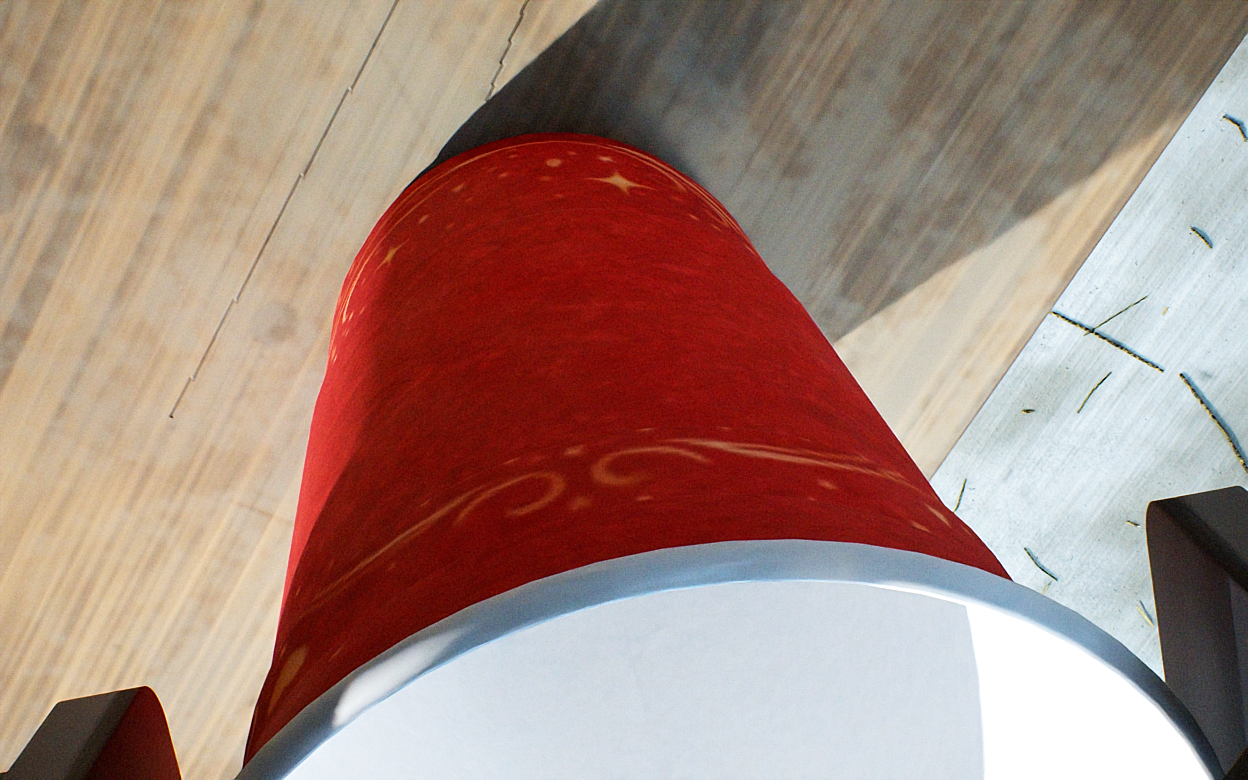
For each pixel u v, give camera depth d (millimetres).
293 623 153
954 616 176
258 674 251
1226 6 223
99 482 234
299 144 216
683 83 219
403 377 169
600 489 135
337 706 119
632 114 220
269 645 249
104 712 145
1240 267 1251
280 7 208
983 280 237
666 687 212
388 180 220
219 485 236
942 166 228
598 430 146
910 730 184
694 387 153
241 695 252
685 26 215
